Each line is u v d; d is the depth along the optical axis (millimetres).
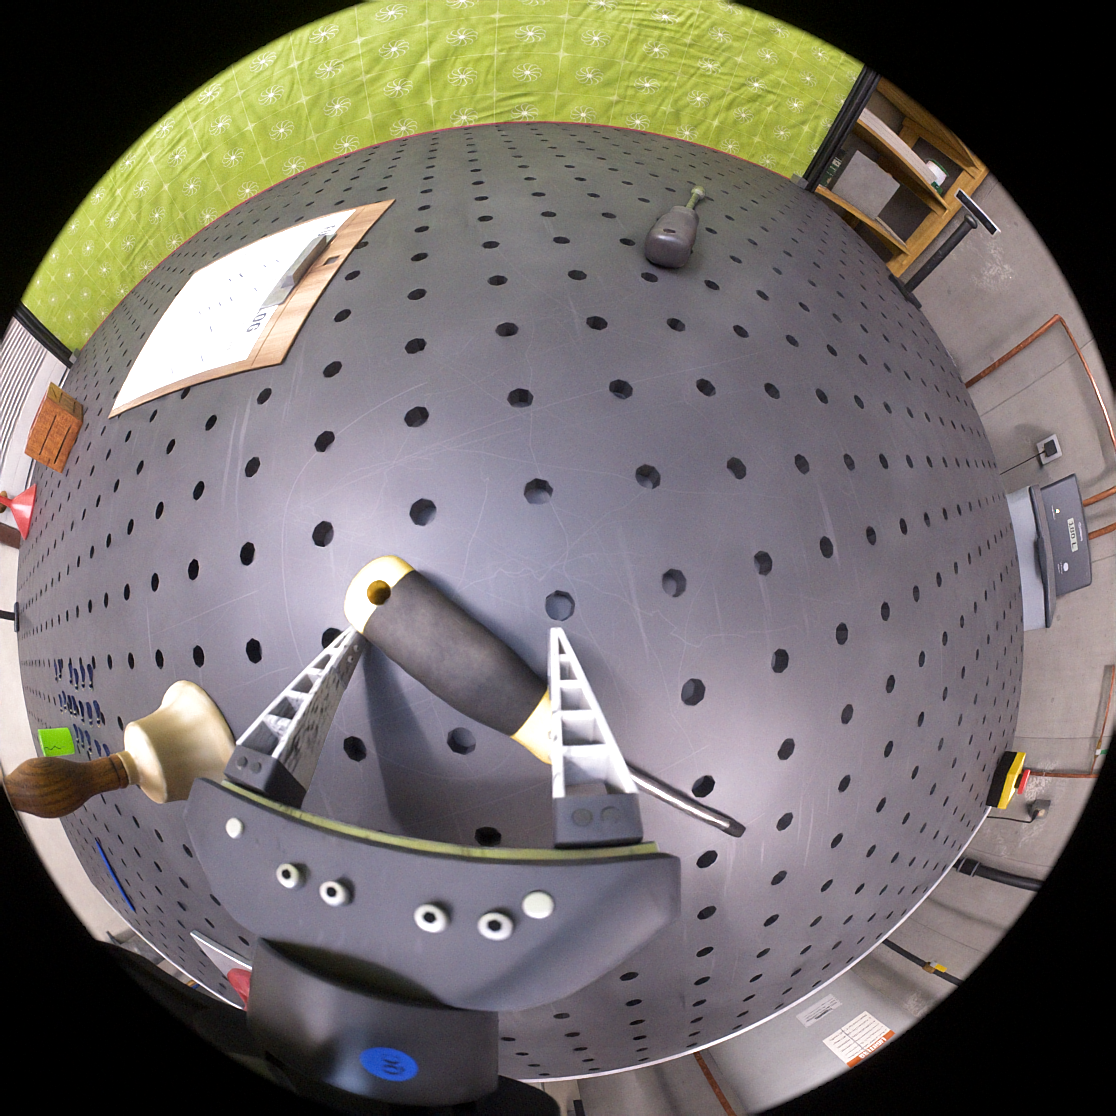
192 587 144
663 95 201
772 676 157
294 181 240
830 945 115
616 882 51
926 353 243
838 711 156
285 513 155
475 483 164
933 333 269
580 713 102
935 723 158
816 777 149
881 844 138
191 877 98
